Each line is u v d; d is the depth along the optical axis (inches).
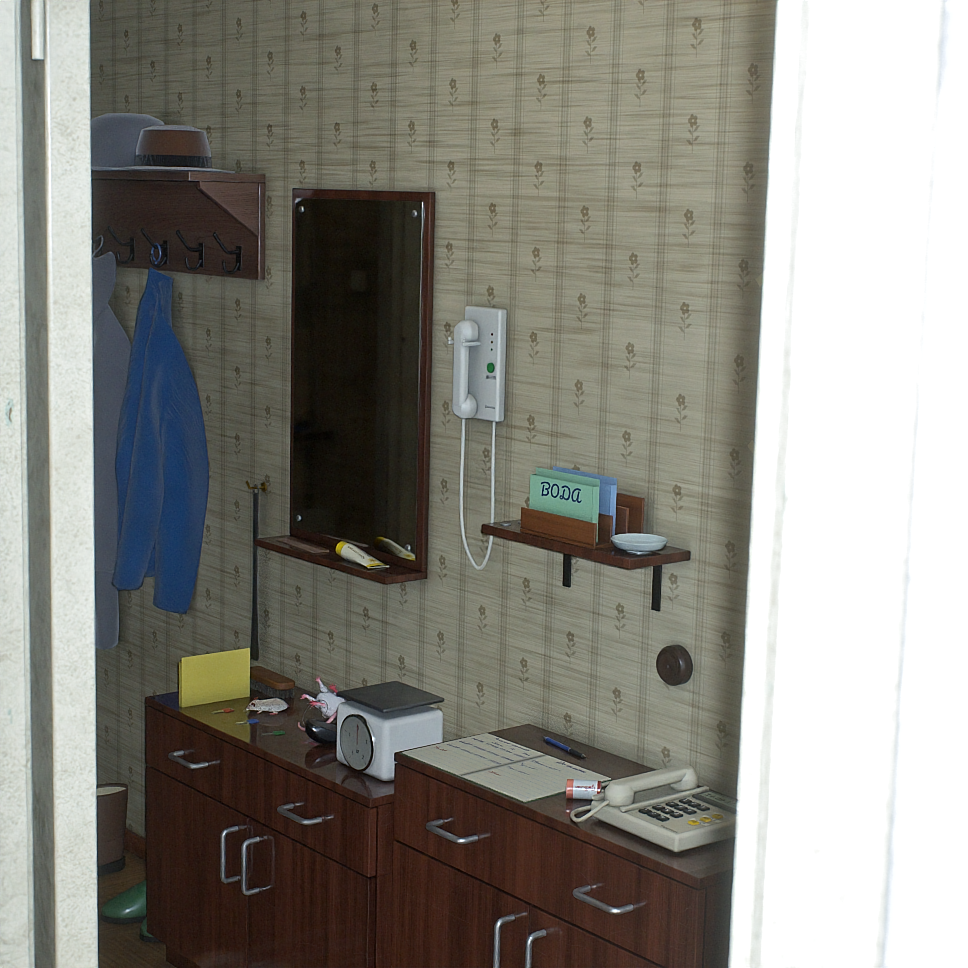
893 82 27.16
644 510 129.87
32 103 63.12
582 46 130.86
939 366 27.46
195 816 156.31
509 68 137.15
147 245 179.77
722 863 112.44
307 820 140.53
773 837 30.27
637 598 131.17
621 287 129.81
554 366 136.01
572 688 137.43
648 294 127.79
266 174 163.72
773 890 30.37
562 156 133.44
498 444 141.78
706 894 110.54
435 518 148.73
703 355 124.21
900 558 27.96
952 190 27.03
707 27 121.47
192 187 172.33
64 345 63.12
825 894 29.49
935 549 27.80
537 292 136.80
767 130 118.20
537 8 134.21
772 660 30.55
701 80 122.27
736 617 123.85
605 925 116.69
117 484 177.45
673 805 118.44
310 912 143.49
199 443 176.16
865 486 28.18
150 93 178.30
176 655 183.47
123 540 176.75
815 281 28.61
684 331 125.40
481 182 140.76
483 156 140.32
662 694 130.00
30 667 67.65
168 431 177.94
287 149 160.82
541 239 135.96
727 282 121.97
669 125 124.89
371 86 150.60
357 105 152.31
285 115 160.63
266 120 163.01
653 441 128.60
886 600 28.07
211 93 169.71
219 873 153.95
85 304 63.24
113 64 183.46
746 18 118.79
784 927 30.24
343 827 138.92
